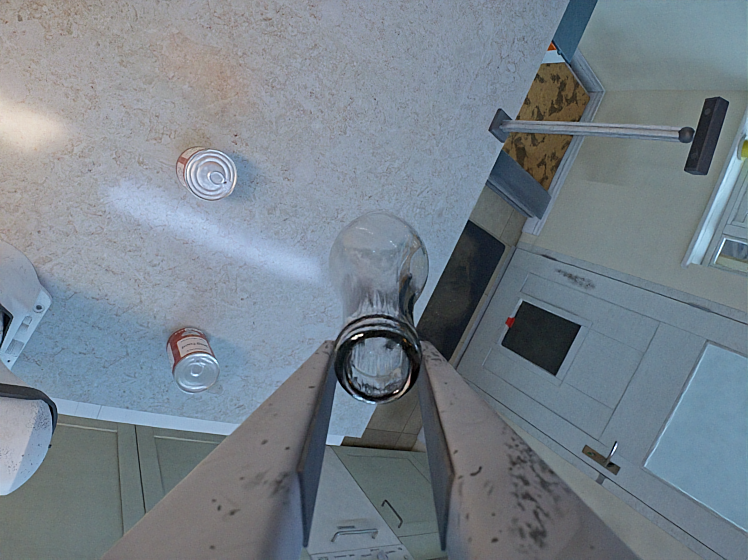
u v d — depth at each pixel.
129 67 0.561
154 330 0.698
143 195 0.626
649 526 1.533
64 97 0.531
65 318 0.617
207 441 1.614
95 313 0.639
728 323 1.557
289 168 0.736
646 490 1.589
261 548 0.061
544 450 1.973
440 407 0.106
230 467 0.080
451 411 0.103
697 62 1.747
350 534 1.419
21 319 0.512
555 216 2.353
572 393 1.974
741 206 1.763
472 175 0.971
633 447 1.683
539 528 0.064
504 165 1.996
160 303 0.690
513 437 0.091
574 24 1.578
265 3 0.627
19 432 0.307
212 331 0.755
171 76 0.594
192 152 0.575
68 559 0.885
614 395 1.823
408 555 1.485
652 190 1.966
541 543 0.061
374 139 0.807
